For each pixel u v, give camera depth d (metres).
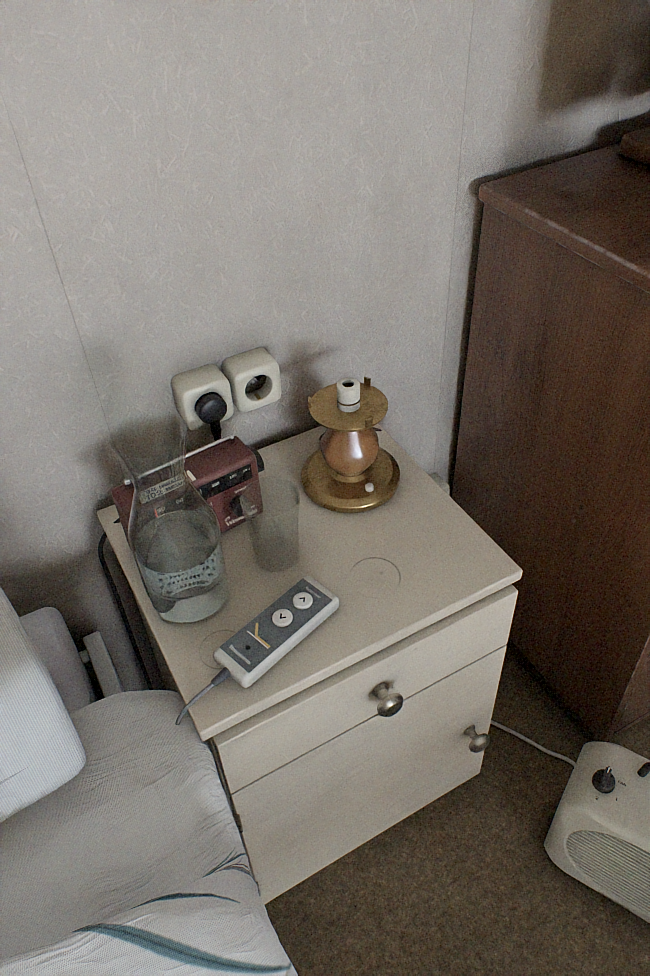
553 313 0.973
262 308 0.966
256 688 0.799
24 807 0.695
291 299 0.980
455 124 0.945
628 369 0.893
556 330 0.979
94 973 0.582
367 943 1.119
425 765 1.095
